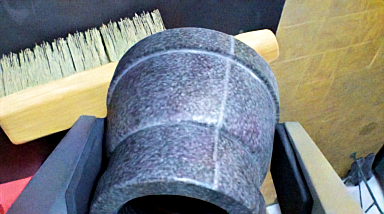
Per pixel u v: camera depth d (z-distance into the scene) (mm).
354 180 3786
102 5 422
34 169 597
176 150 86
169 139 88
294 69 2246
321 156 93
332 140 3159
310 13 1936
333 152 3355
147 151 87
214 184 80
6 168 572
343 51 2277
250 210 84
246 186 85
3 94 406
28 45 426
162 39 105
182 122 91
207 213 108
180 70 98
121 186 82
